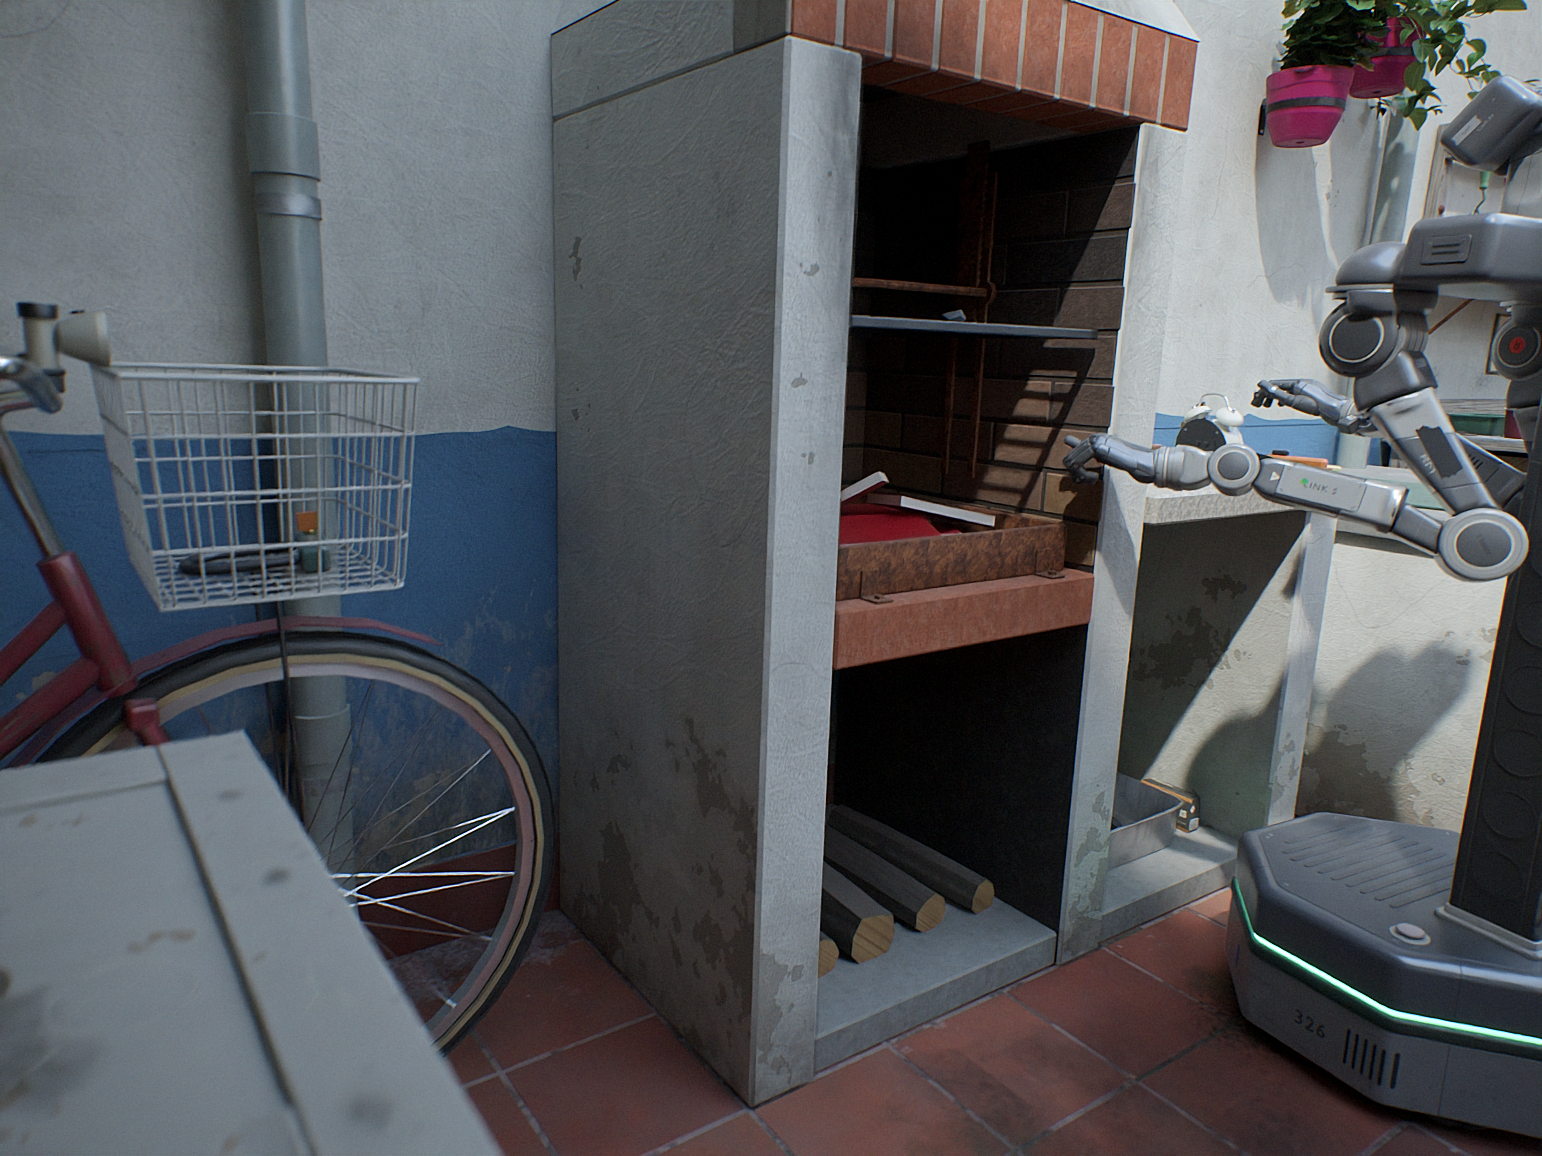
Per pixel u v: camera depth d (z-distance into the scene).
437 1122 0.427
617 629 1.623
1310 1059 1.527
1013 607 1.550
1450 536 1.329
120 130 1.336
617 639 1.626
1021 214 1.702
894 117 1.919
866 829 2.024
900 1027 1.595
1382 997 1.427
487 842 1.814
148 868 0.632
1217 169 2.627
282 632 1.165
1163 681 2.275
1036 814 1.797
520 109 1.614
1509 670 1.417
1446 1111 1.423
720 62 1.261
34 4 1.269
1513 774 1.422
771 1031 1.425
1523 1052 1.379
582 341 1.628
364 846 1.690
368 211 1.517
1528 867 1.416
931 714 1.986
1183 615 2.220
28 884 0.611
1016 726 1.815
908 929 1.779
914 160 1.889
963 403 1.842
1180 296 2.639
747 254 1.251
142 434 1.407
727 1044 1.465
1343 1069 1.484
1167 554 2.238
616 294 1.524
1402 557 2.203
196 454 1.450
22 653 1.083
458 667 1.354
